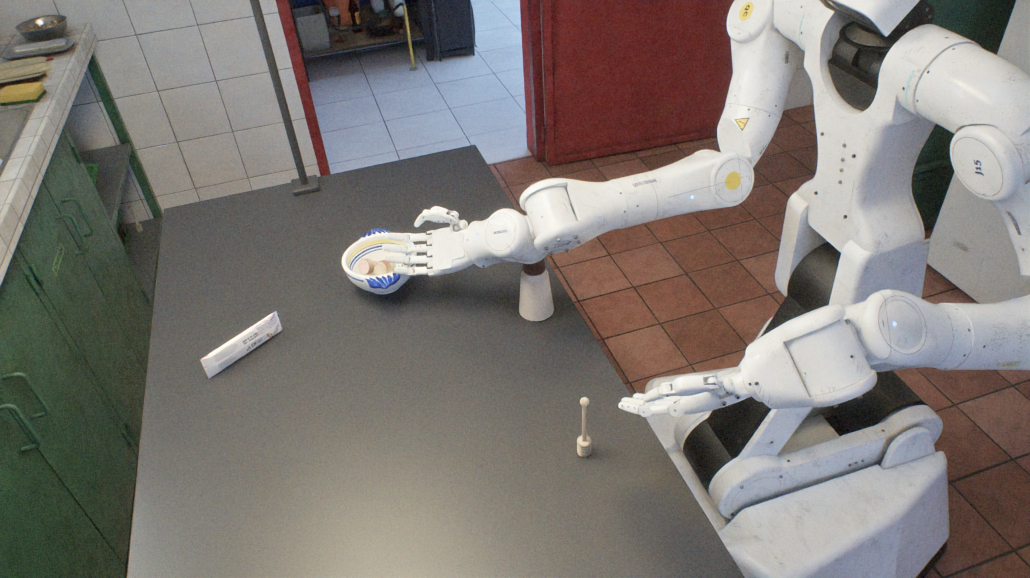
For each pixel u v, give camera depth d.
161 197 2.814
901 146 1.005
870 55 0.975
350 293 1.355
